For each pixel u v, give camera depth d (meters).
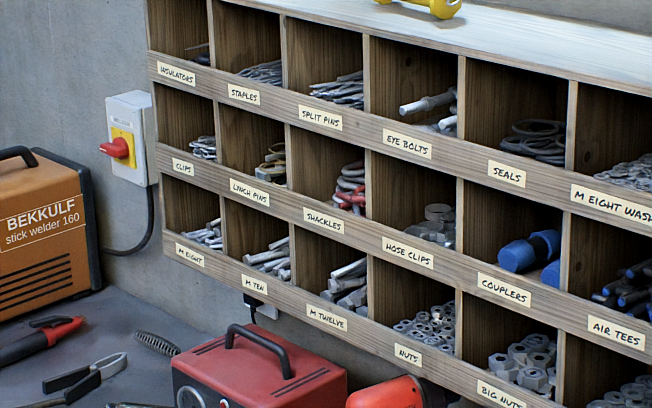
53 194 2.465
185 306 2.458
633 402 1.572
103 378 2.270
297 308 1.850
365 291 1.829
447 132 1.581
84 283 2.572
